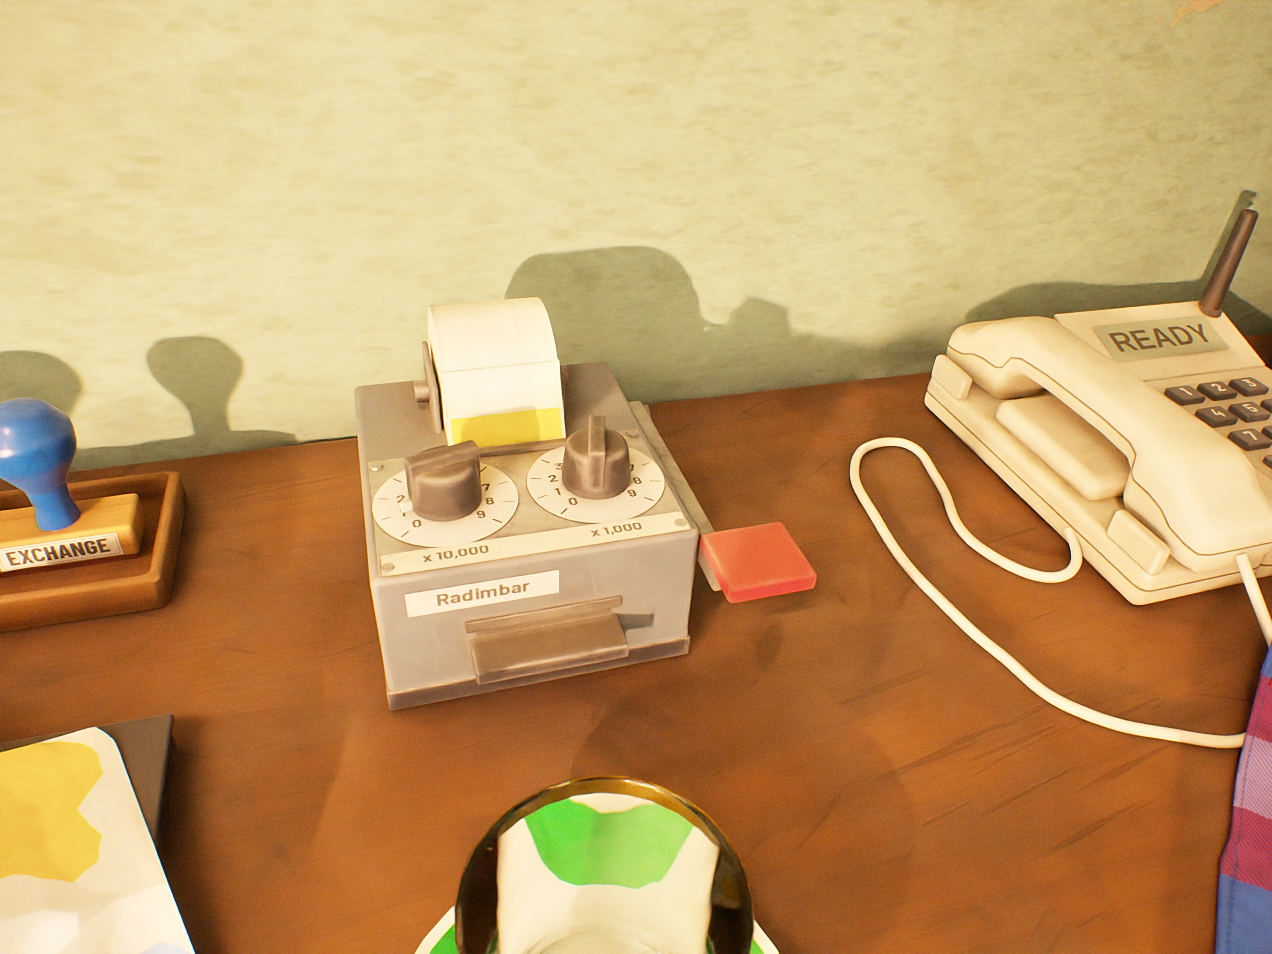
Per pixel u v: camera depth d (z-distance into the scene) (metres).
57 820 0.252
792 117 0.426
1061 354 0.424
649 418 0.378
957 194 0.478
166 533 0.361
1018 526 0.418
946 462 0.459
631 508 0.313
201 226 0.377
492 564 0.288
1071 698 0.333
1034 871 0.275
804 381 0.521
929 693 0.332
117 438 0.419
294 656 0.331
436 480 0.294
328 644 0.337
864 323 0.509
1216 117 0.498
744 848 0.277
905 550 0.399
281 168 0.373
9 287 0.368
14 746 0.276
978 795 0.296
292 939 0.247
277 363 0.421
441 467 0.299
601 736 0.309
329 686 0.321
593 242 0.433
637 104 0.401
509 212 0.413
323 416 0.444
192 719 0.306
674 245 0.447
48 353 0.388
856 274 0.488
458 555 0.288
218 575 0.364
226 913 0.252
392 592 0.282
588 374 0.390
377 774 0.292
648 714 0.318
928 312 0.518
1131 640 0.359
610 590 0.309
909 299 0.509
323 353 0.425
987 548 0.396
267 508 0.401
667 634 0.331
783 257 0.469
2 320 0.374
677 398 0.501
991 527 0.416
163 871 0.245
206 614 0.346
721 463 0.448
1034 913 0.263
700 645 0.346
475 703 0.318
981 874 0.273
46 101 0.335
